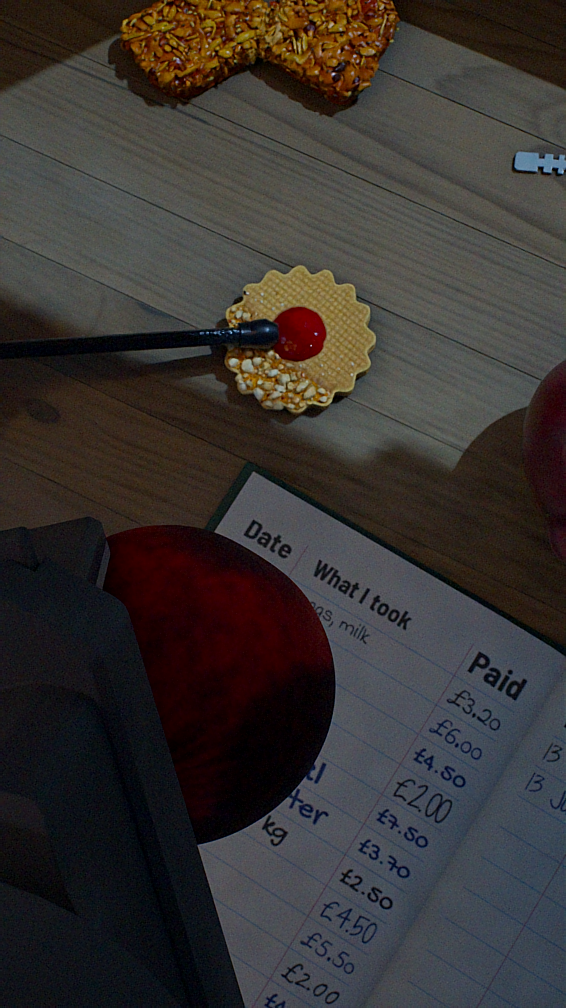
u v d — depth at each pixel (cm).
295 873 67.3
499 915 66.3
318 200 75.0
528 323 73.0
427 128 75.4
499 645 68.7
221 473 72.5
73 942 22.4
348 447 72.3
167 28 75.7
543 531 70.9
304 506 70.8
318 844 67.5
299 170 75.4
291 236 74.7
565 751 67.6
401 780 67.7
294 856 67.4
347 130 75.6
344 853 67.3
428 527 71.3
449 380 72.7
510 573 70.6
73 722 27.0
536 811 67.2
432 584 69.5
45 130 76.7
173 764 30.9
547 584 70.3
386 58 76.3
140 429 73.2
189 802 34.7
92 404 73.6
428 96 75.7
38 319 74.7
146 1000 22.6
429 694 68.5
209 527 71.7
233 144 75.9
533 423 66.2
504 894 66.5
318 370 72.3
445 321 73.3
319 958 66.5
